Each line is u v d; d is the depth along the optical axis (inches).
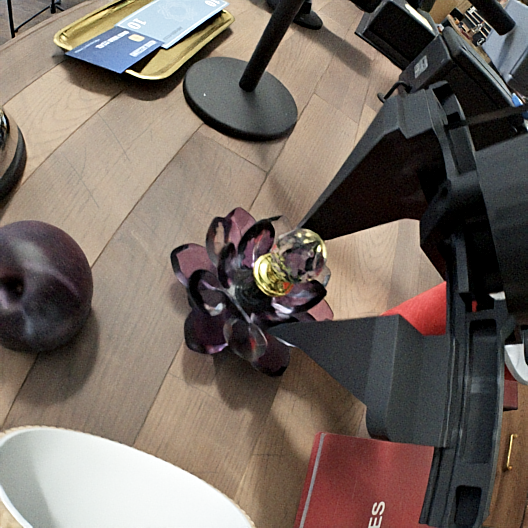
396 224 11.00
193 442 5.82
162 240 7.15
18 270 3.86
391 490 6.60
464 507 2.10
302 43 13.82
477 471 2.06
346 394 7.65
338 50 15.30
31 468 3.59
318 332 3.73
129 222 6.96
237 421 6.35
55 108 7.10
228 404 6.42
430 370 2.72
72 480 4.29
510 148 2.44
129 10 9.62
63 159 6.76
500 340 2.53
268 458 6.28
